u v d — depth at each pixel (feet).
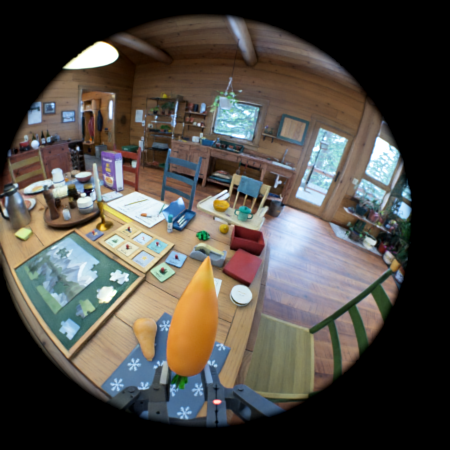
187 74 9.809
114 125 12.156
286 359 1.904
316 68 6.155
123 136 13.705
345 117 7.190
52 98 6.288
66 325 1.091
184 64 9.438
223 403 0.216
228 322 1.559
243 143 10.942
